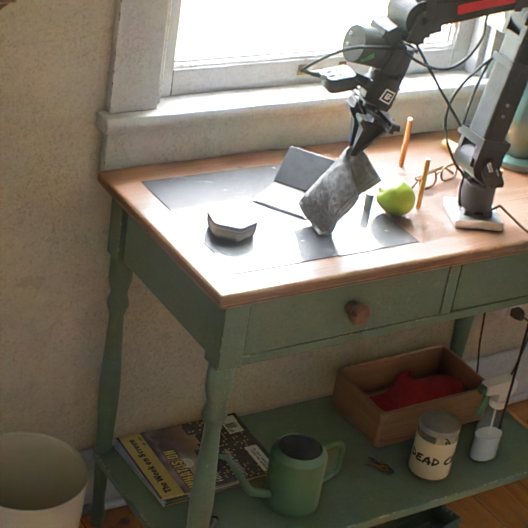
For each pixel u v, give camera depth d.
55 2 2.212
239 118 2.477
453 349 3.089
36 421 2.632
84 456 2.728
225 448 2.722
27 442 2.554
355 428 2.867
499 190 2.552
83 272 2.516
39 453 2.564
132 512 2.816
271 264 2.168
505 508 3.001
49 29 2.231
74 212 2.440
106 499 2.813
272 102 2.507
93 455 2.678
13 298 2.461
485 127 2.309
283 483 2.545
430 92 2.694
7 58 2.216
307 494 2.556
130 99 2.363
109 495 2.812
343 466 2.744
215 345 2.161
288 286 2.125
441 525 2.913
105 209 2.473
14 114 2.276
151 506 2.548
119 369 2.571
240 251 2.191
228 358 2.168
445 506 2.902
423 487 2.717
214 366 2.174
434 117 2.771
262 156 2.532
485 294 2.438
